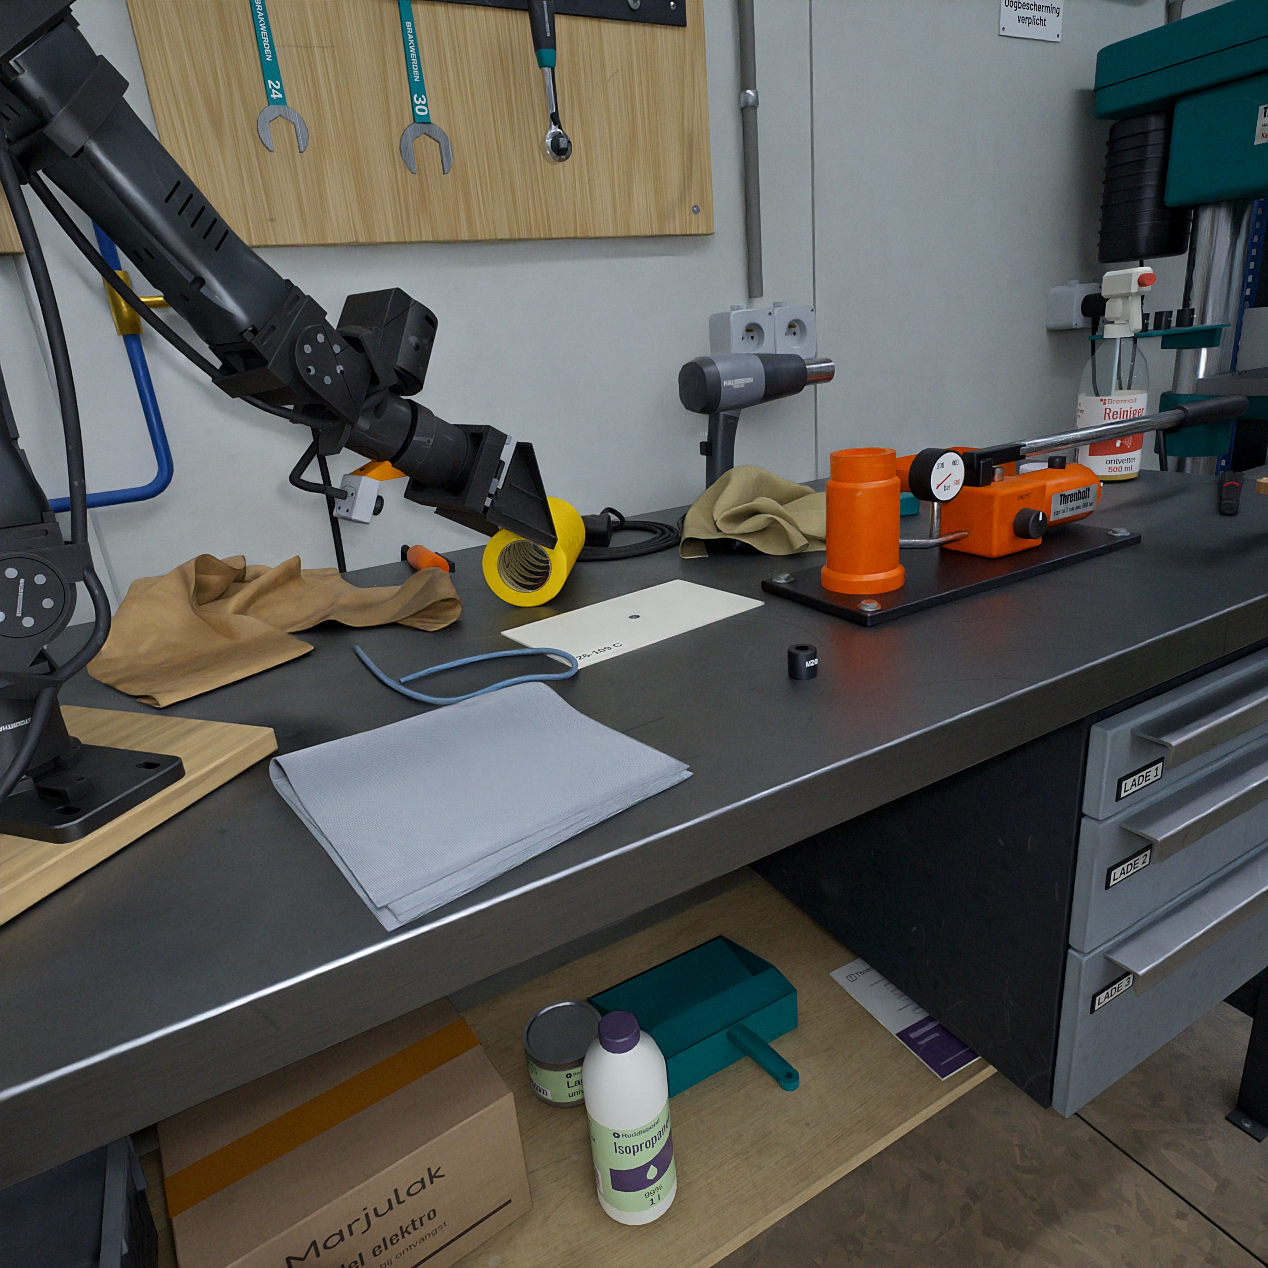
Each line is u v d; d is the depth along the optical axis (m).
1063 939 0.750
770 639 0.649
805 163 1.203
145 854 0.430
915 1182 1.122
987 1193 1.100
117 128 0.461
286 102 0.822
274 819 0.453
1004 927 0.809
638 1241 0.858
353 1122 0.828
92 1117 0.307
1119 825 0.707
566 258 1.067
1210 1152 1.126
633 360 1.148
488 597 0.828
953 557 0.787
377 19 0.885
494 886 0.379
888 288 1.334
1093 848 0.702
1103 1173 1.112
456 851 0.395
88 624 0.860
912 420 1.430
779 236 1.212
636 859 0.404
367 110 0.902
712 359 1.034
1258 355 1.690
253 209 0.873
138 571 0.920
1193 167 1.294
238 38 0.831
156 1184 0.965
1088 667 0.554
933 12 1.246
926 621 0.658
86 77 0.445
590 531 0.969
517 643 0.691
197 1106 0.862
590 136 1.025
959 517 0.788
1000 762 0.766
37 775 0.467
